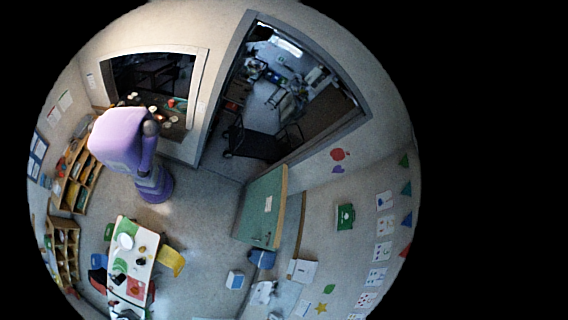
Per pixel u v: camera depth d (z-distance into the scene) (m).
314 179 1.289
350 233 0.698
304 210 1.477
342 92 1.231
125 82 1.683
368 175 0.649
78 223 1.008
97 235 1.152
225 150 2.316
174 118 1.148
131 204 1.545
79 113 0.660
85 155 0.986
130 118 0.500
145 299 0.799
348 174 0.927
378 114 0.234
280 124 3.169
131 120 0.500
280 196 1.106
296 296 0.847
